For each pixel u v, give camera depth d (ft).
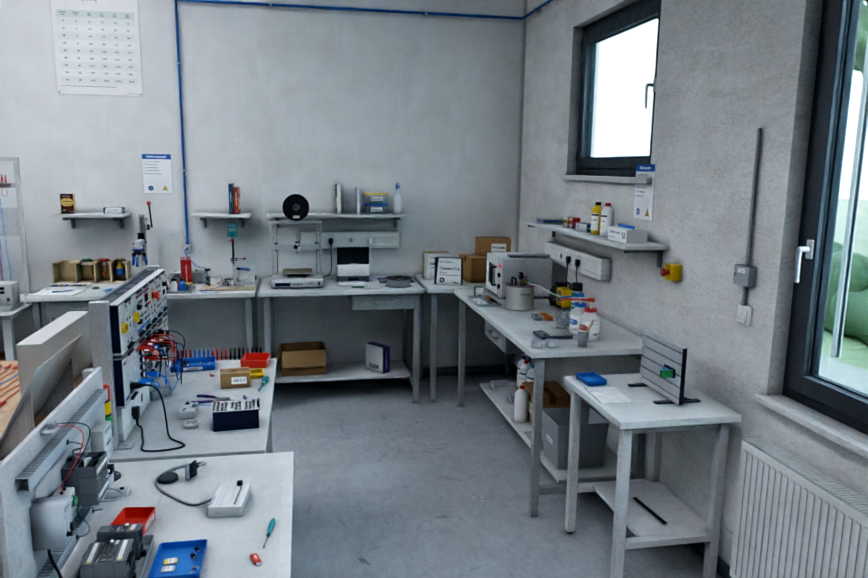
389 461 13.968
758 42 9.159
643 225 12.348
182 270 16.386
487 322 14.159
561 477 12.012
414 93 18.315
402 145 18.491
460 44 18.318
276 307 18.609
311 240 18.264
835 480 7.739
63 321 9.906
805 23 8.334
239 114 17.590
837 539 7.357
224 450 7.996
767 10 8.971
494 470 13.617
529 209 18.530
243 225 18.014
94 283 16.991
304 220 18.350
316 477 13.209
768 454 8.824
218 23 17.133
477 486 12.924
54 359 7.729
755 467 8.680
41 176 16.983
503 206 19.303
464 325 16.859
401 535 11.172
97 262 16.974
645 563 10.469
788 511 8.099
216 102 17.439
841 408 8.077
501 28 18.446
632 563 10.464
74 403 5.922
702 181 10.502
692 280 10.826
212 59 17.249
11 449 7.273
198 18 17.029
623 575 10.152
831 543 7.442
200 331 18.343
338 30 17.687
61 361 8.176
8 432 7.238
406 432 15.504
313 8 17.364
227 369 10.365
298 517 11.700
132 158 17.299
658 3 12.003
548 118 16.975
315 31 17.587
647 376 10.530
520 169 19.211
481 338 19.856
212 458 7.774
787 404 8.789
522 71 18.750
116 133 17.131
